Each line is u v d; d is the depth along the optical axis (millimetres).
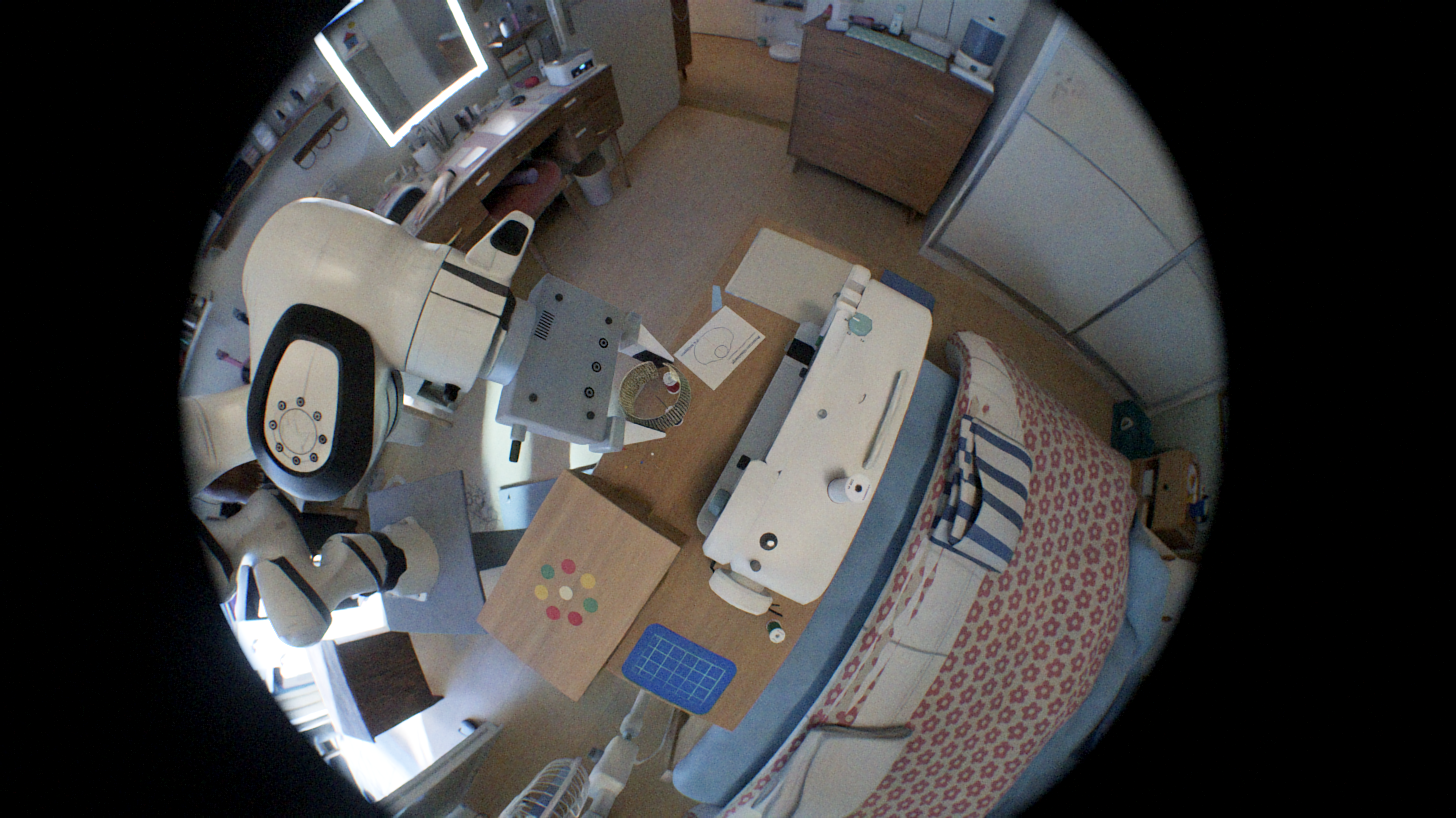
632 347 310
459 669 1114
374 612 1177
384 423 172
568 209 1792
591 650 410
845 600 720
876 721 525
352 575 356
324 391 117
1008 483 610
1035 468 724
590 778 367
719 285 733
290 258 98
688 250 1650
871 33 893
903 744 482
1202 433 658
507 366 212
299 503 723
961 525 568
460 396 1470
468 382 195
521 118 984
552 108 1012
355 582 360
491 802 852
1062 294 1172
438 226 902
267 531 230
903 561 643
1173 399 926
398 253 148
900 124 1150
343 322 126
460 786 803
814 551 317
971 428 657
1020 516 593
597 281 1626
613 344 279
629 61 1420
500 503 1332
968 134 994
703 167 1832
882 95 1071
